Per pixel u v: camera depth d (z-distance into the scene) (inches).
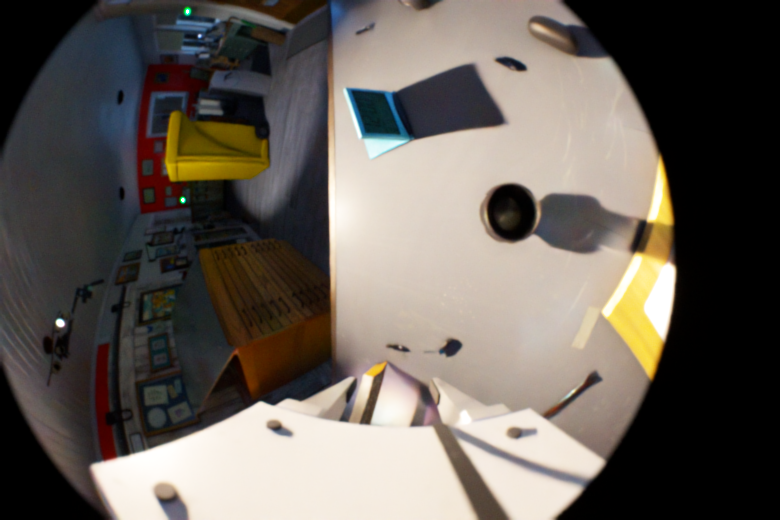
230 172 90.40
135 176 144.86
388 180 9.92
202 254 62.69
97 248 63.03
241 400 52.28
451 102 6.16
